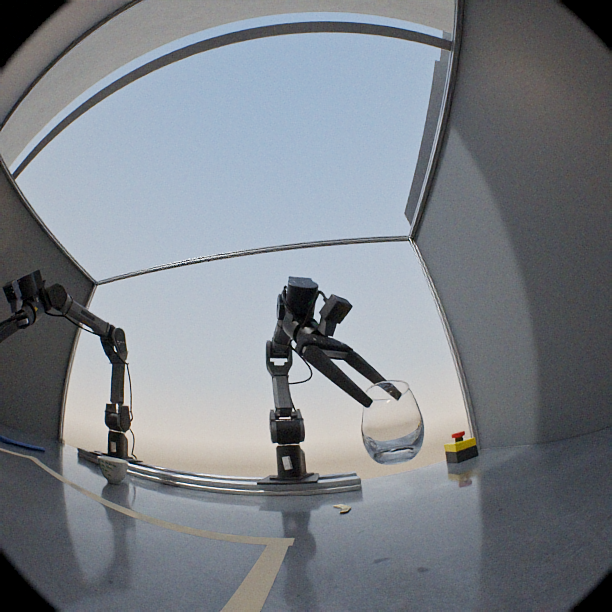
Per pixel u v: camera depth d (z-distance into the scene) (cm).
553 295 30.5
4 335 18.2
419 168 1025.0
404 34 29.5
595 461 10.0
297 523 26.2
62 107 76.7
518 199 35.3
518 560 5.6
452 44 28.4
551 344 31.4
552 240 28.7
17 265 43.5
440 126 52.3
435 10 44.6
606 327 17.9
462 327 66.4
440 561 10.4
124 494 26.8
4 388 31.6
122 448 52.5
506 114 28.5
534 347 36.4
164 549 13.0
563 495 9.5
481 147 41.2
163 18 34.8
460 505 21.0
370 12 77.6
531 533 7.7
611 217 13.9
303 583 10.8
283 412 61.7
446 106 46.0
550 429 28.7
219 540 18.5
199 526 21.9
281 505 36.2
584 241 21.0
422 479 41.2
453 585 6.6
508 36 12.9
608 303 17.3
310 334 40.9
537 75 14.5
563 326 28.2
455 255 66.0
